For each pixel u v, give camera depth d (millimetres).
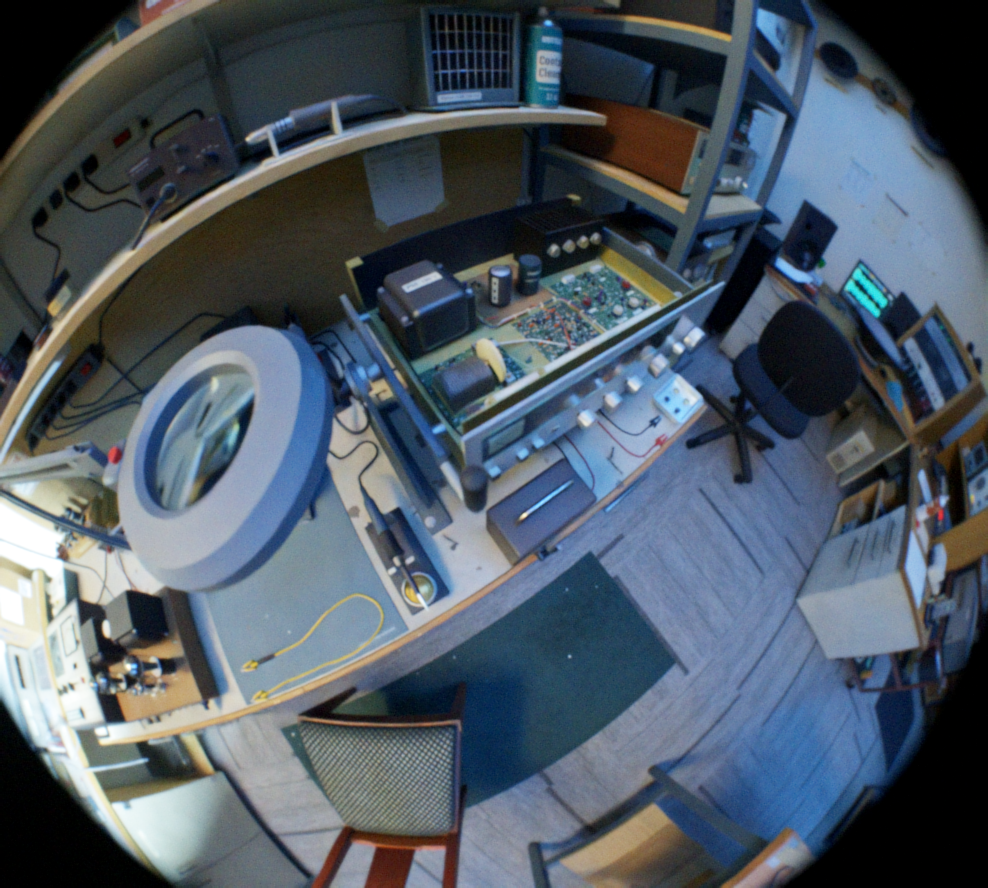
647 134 399
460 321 392
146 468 168
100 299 186
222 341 220
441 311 361
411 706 946
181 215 216
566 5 223
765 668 856
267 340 216
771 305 1286
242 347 212
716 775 611
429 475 528
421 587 408
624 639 1051
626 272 503
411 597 399
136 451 166
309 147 261
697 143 336
